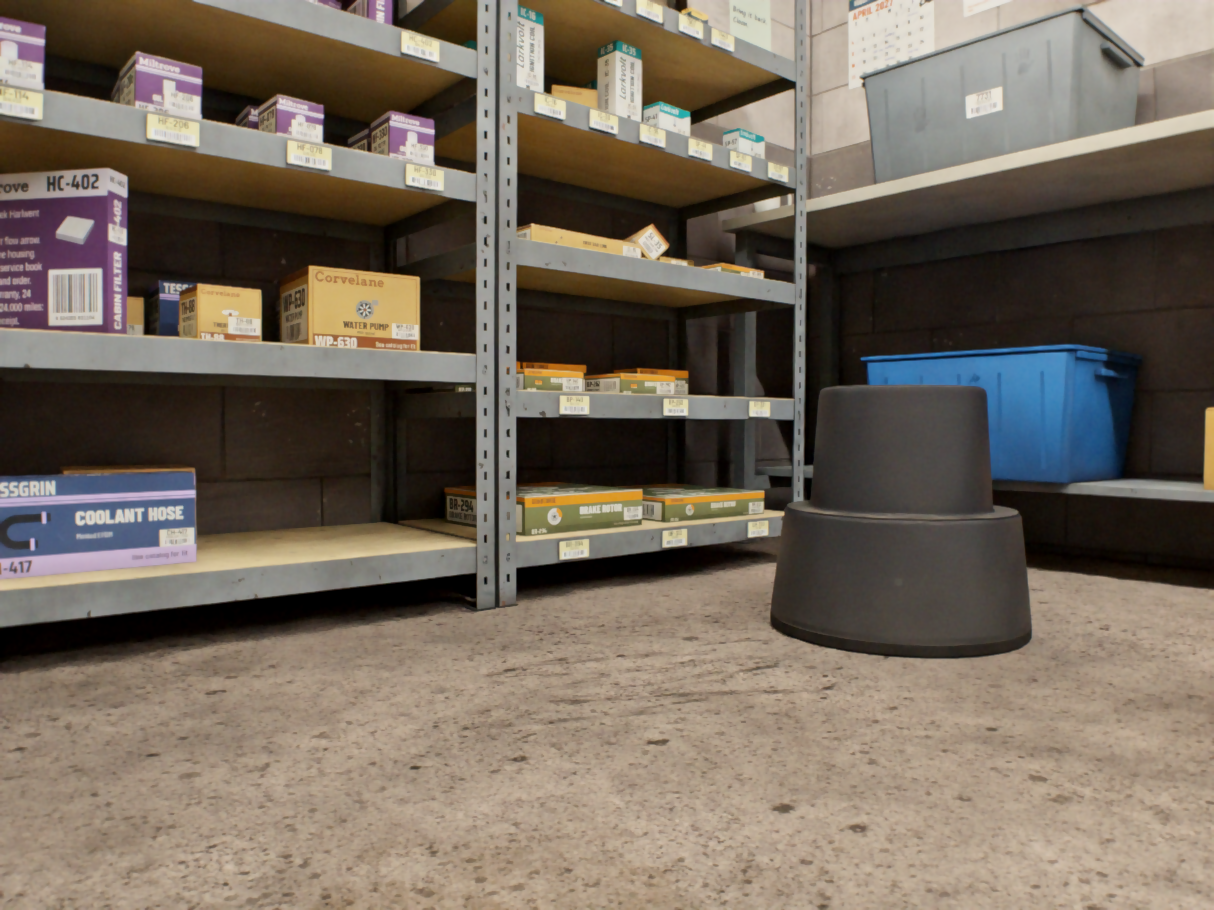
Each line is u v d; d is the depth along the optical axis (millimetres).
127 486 1277
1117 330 2136
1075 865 651
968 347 2445
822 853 678
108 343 1176
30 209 1208
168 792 778
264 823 721
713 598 1695
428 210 1738
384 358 1439
